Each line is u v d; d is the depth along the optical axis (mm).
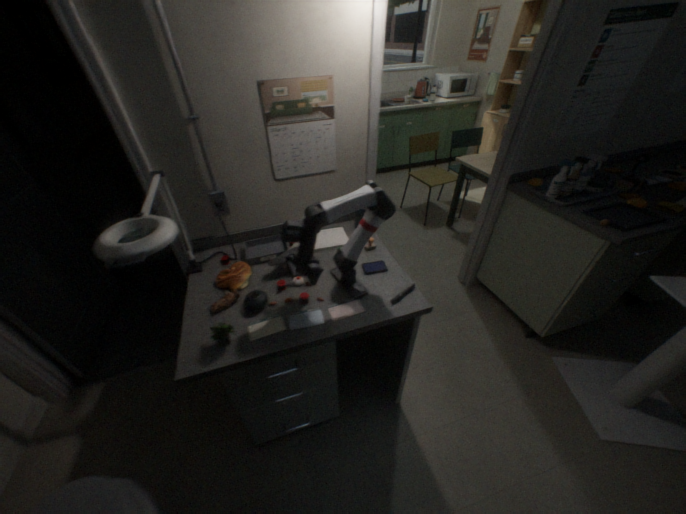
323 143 1305
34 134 1992
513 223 1838
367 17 1080
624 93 1670
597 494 1303
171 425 1577
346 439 1489
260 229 1446
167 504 1318
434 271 2501
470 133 3100
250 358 928
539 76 1448
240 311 1089
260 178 1314
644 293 2020
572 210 1508
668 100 1811
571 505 1274
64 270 1856
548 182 1785
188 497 1332
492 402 1610
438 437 1481
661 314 2060
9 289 1463
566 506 1272
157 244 727
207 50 996
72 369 1762
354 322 1028
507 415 1555
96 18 885
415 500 1290
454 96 4022
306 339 978
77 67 2911
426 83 4253
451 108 3959
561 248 1576
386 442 1471
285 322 1039
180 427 1567
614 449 1432
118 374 1830
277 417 1295
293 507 1286
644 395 1484
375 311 1065
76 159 2517
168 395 1710
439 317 2100
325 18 1043
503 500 1286
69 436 1565
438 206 3415
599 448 1435
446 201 3507
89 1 863
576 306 1685
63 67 2673
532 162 1771
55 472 1443
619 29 1430
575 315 1762
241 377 1036
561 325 1792
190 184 1236
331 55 1115
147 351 1959
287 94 1145
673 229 1368
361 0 1046
